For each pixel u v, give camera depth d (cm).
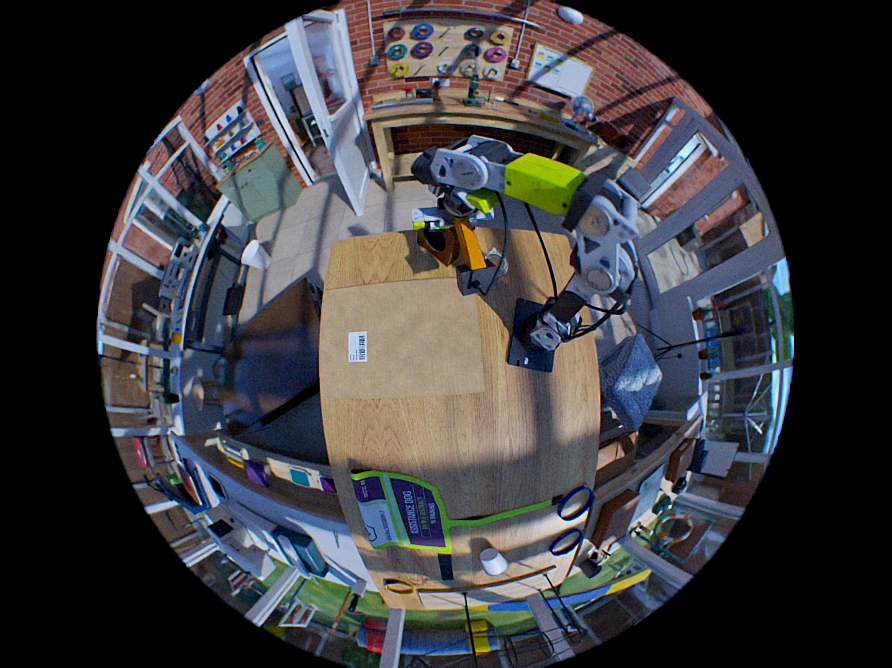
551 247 56.1
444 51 42.6
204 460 39.6
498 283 52.5
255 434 115.5
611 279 16.8
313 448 119.3
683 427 55.2
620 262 15.3
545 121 85.4
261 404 83.2
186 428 57.4
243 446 93.0
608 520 33.7
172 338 47.6
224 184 79.6
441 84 79.4
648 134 61.8
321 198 165.5
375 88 74.5
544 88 69.5
